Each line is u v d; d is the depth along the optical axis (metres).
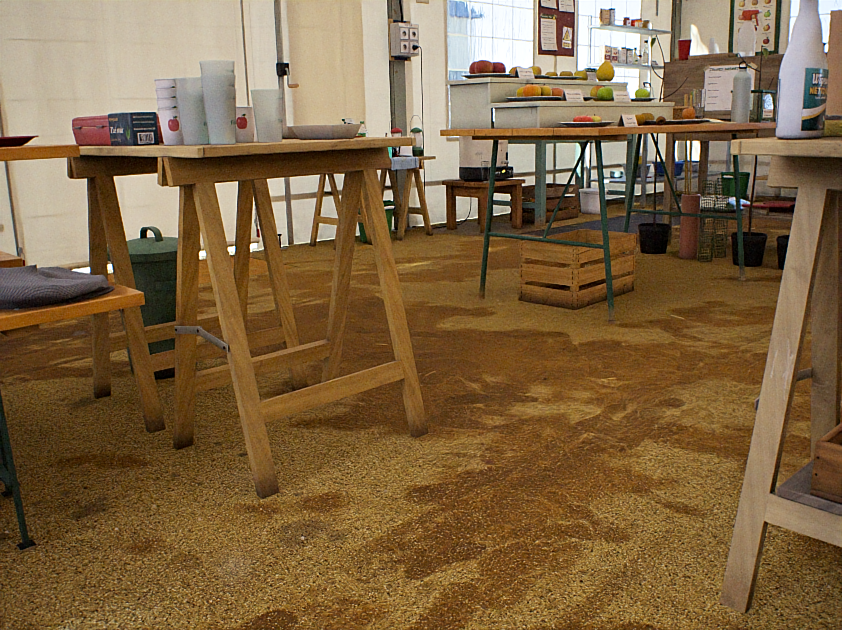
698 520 1.588
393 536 1.562
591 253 3.385
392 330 2.036
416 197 6.114
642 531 1.553
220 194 4.958
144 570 1.456
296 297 3.745
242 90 4.941
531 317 3.257
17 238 4.167
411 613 1.313
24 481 1.838
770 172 1.294
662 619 1.275
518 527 1.584
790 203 4.765
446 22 6.032
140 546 1.542
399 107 5.777
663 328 3.037
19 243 4.177
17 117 4.071
